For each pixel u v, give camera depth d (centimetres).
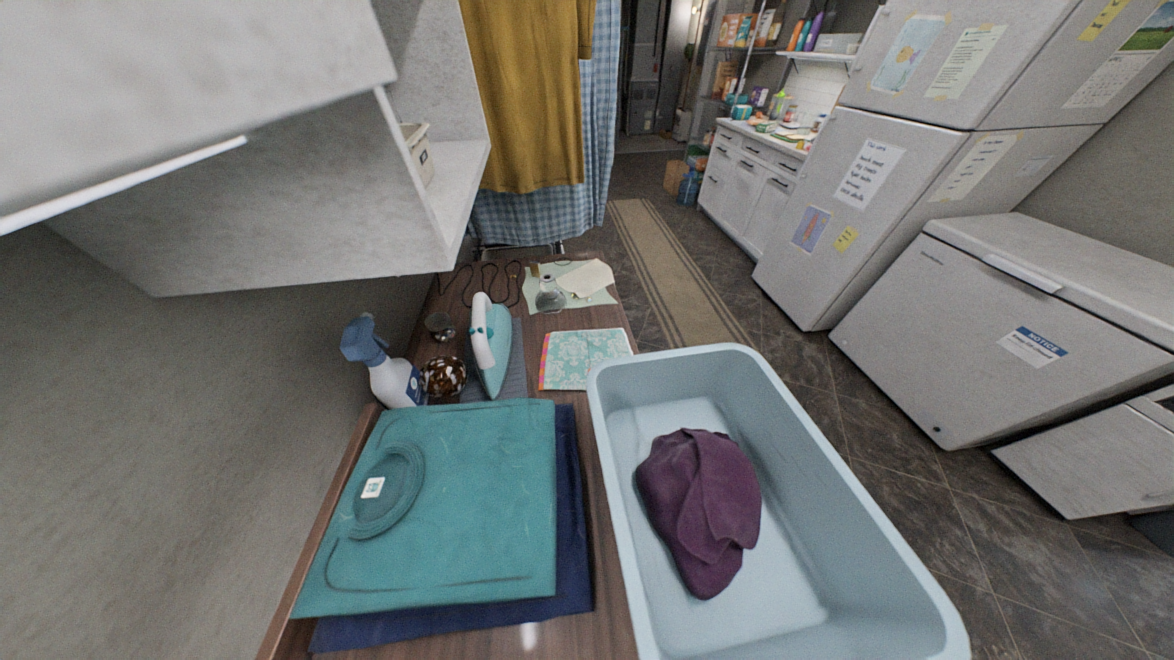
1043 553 117.2
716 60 436.4
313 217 26.5
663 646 32.3
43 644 21.6
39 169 5.3
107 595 24.7
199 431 32.2
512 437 38.6
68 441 23.8
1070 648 99.2
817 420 158.8
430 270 32.1
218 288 30.1
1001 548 118.5
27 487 21.7
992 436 131.2
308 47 12.3
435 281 97.6
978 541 120.3
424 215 27.8
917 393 150.1
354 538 31.2
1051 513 126.8
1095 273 104.5
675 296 235.3
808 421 37.5
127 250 26.2
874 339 167.5
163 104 7.2
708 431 45.2
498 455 37.0
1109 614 104.8
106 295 26.7
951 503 130.0
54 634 22.1
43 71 5.5
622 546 28.6
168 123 7.3
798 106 260.5
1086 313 99.5
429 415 41.1
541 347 76.1
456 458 37.0
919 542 120.3
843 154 159.3
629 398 51.0
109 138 6.3
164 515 28.7
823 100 237.5
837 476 33.4
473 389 66.9
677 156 507.7
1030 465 129.2
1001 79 102.9
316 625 32.2
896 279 153.1
